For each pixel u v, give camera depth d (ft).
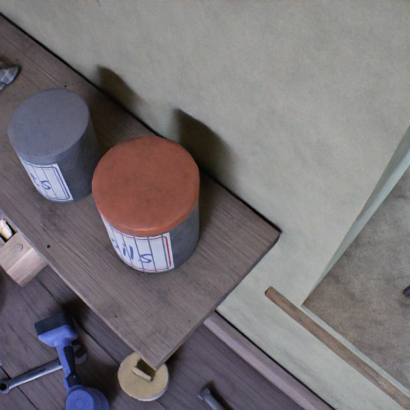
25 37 2.198
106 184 1.404
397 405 2.155
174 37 1.386
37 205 1.780
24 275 3.550
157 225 1.353
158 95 1.720
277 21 1.047
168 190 1.398
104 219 1.423
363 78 0.984
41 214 1.763
